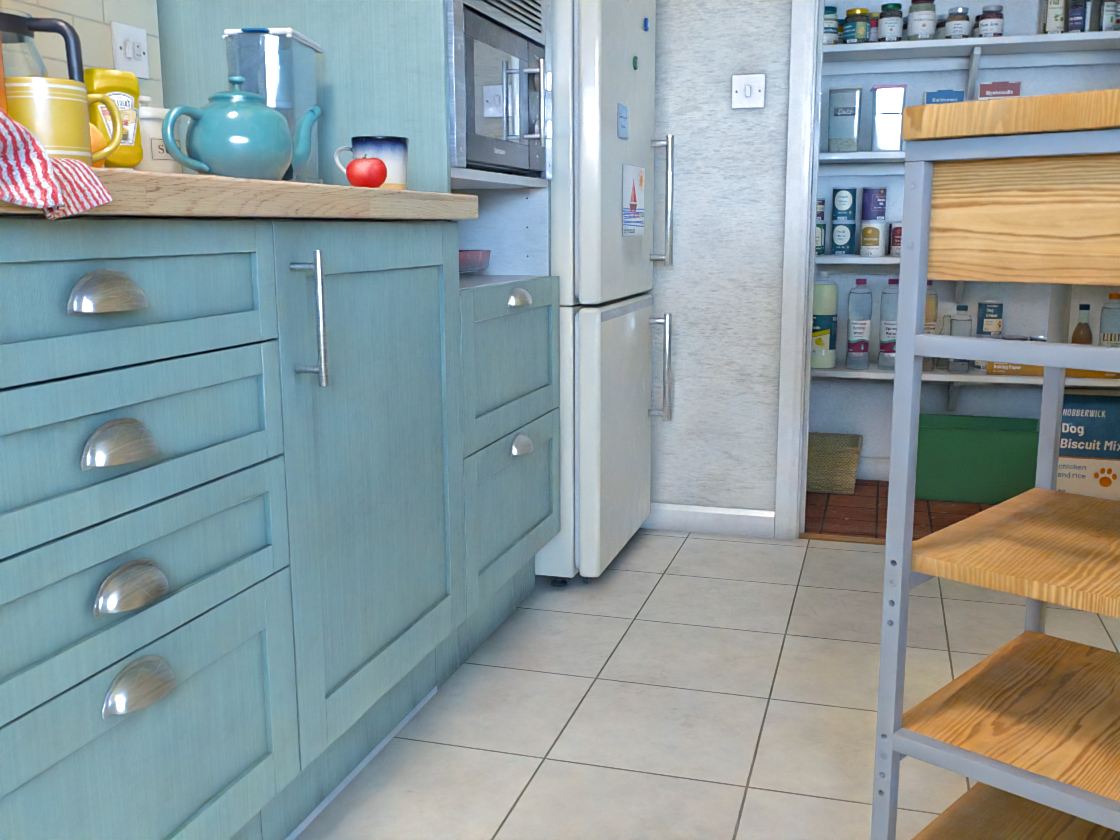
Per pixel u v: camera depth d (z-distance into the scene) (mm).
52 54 1698
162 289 1108
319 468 1438
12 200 809
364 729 1733
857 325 3440
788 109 2788
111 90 1360
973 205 1164
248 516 1280
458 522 1907
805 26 2740
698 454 3031
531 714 1920
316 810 1589
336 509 1489
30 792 965
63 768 1003
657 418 3047
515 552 2221
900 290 1210
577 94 2360
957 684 1431
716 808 1608
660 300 2986
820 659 2159
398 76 1829
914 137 1163
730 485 3021
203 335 1166
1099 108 1030
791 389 2910
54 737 979
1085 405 3348
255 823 1433
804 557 2823
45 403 949
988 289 3485
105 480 1034
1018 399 3518
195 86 1940
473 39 1894
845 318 3628
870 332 3461
